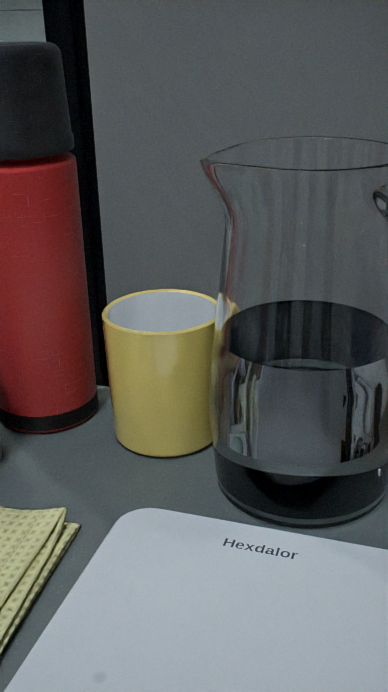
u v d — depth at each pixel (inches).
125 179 56.12
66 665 13.19
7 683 13.74
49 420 21.48
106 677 12.94
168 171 54.56
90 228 59.52
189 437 20.17
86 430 21.86
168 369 19.12
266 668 13.03
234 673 12.95
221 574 15.20
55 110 18.67
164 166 54.52
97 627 13.98
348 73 47.31
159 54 51.38
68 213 19.72
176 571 15.31
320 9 46.45
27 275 19.65
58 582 16.12
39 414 21.37
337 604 14.36
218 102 51.16
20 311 20.06
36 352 20.57
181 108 52.31
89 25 52.43
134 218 57.15
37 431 21.61
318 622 13.96
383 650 13.32
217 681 12.80
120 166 55.85
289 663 13.11
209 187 53.86
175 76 51.57
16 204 18.86
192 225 55.56
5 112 18.02
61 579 16.20
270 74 49.13
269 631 13.79
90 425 22.11
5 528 17.27
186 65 50.98
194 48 50.32
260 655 13.29
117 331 19.12
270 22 47.85
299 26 47.29
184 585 14.93
